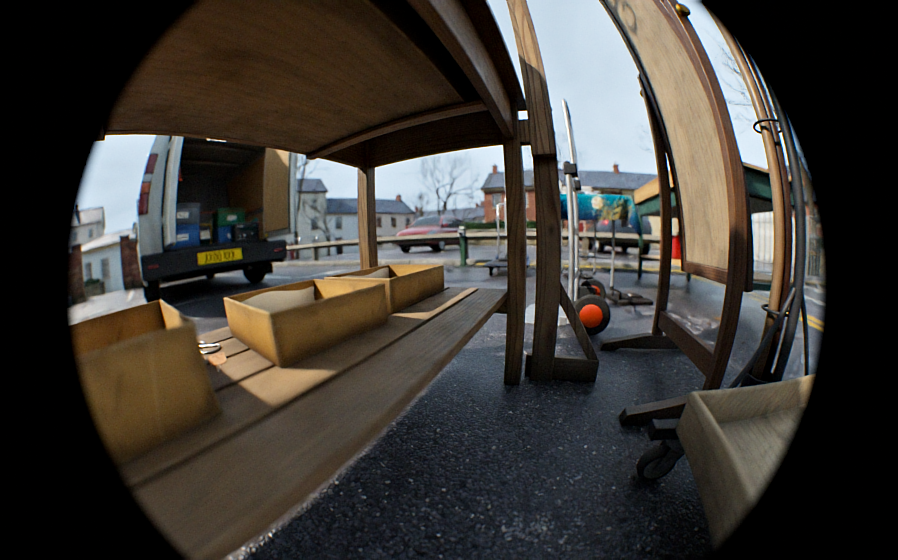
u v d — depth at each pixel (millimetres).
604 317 924
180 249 1530
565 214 1795
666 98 466
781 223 153
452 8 198
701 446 161
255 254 2346
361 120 429
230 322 326
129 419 66
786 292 160
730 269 303
